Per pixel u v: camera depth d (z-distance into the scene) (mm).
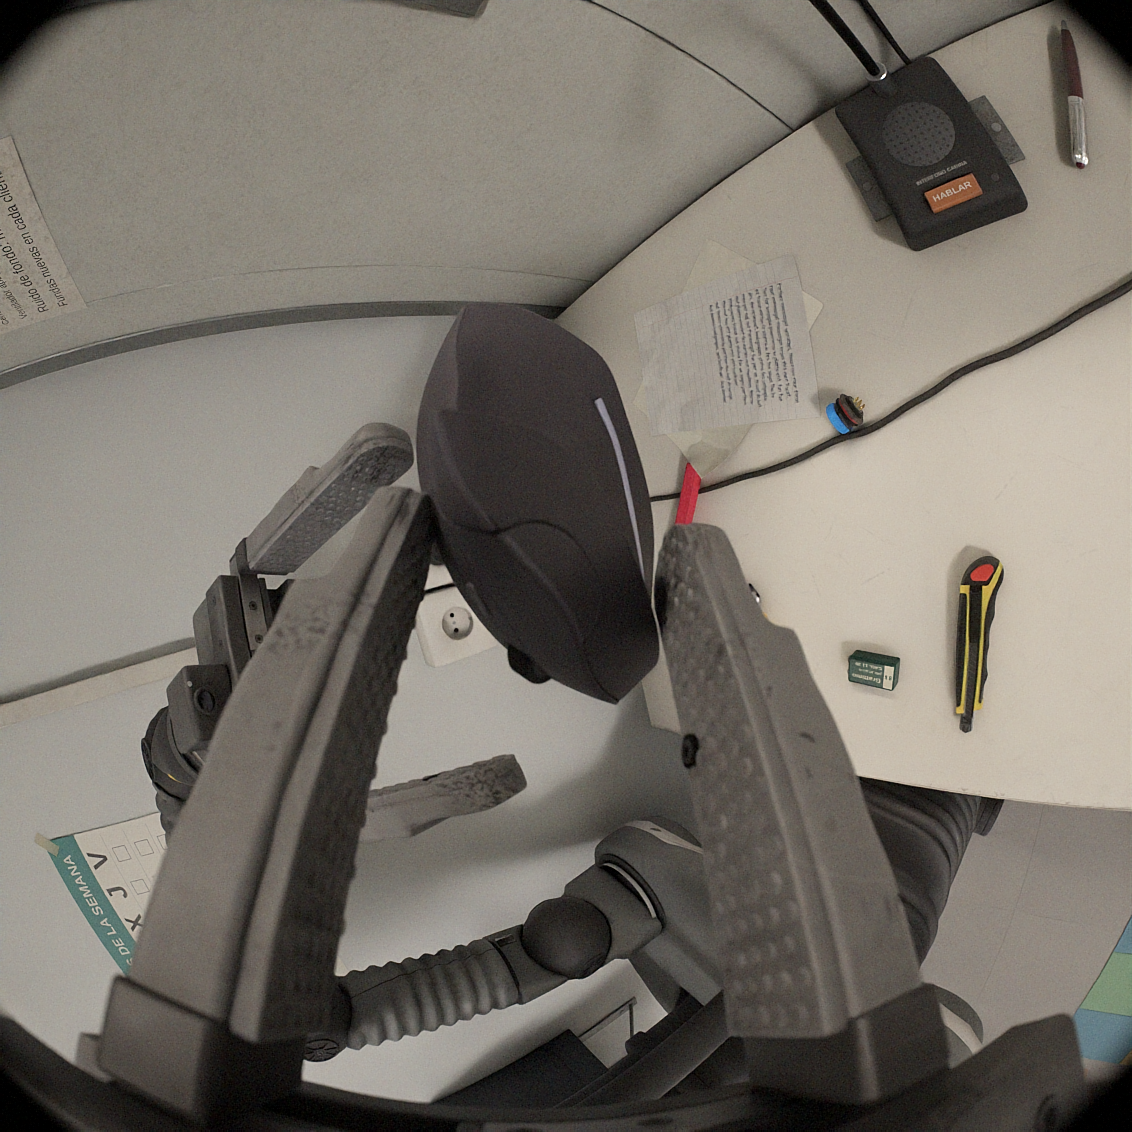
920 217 201
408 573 83
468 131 250
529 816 603
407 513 84
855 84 205
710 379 431
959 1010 205
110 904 286
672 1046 313
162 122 132
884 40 150
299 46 130
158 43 80
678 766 764
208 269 288
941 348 248
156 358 381
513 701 607
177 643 391
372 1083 402
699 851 445
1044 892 603
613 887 511
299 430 481
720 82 223
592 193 360
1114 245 113
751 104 246
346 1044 259
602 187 352
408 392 557
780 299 342
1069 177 116
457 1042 489
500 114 239
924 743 322
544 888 604
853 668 360
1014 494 232
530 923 449
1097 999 353
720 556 88
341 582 66
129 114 111
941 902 360
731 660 68
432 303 498
